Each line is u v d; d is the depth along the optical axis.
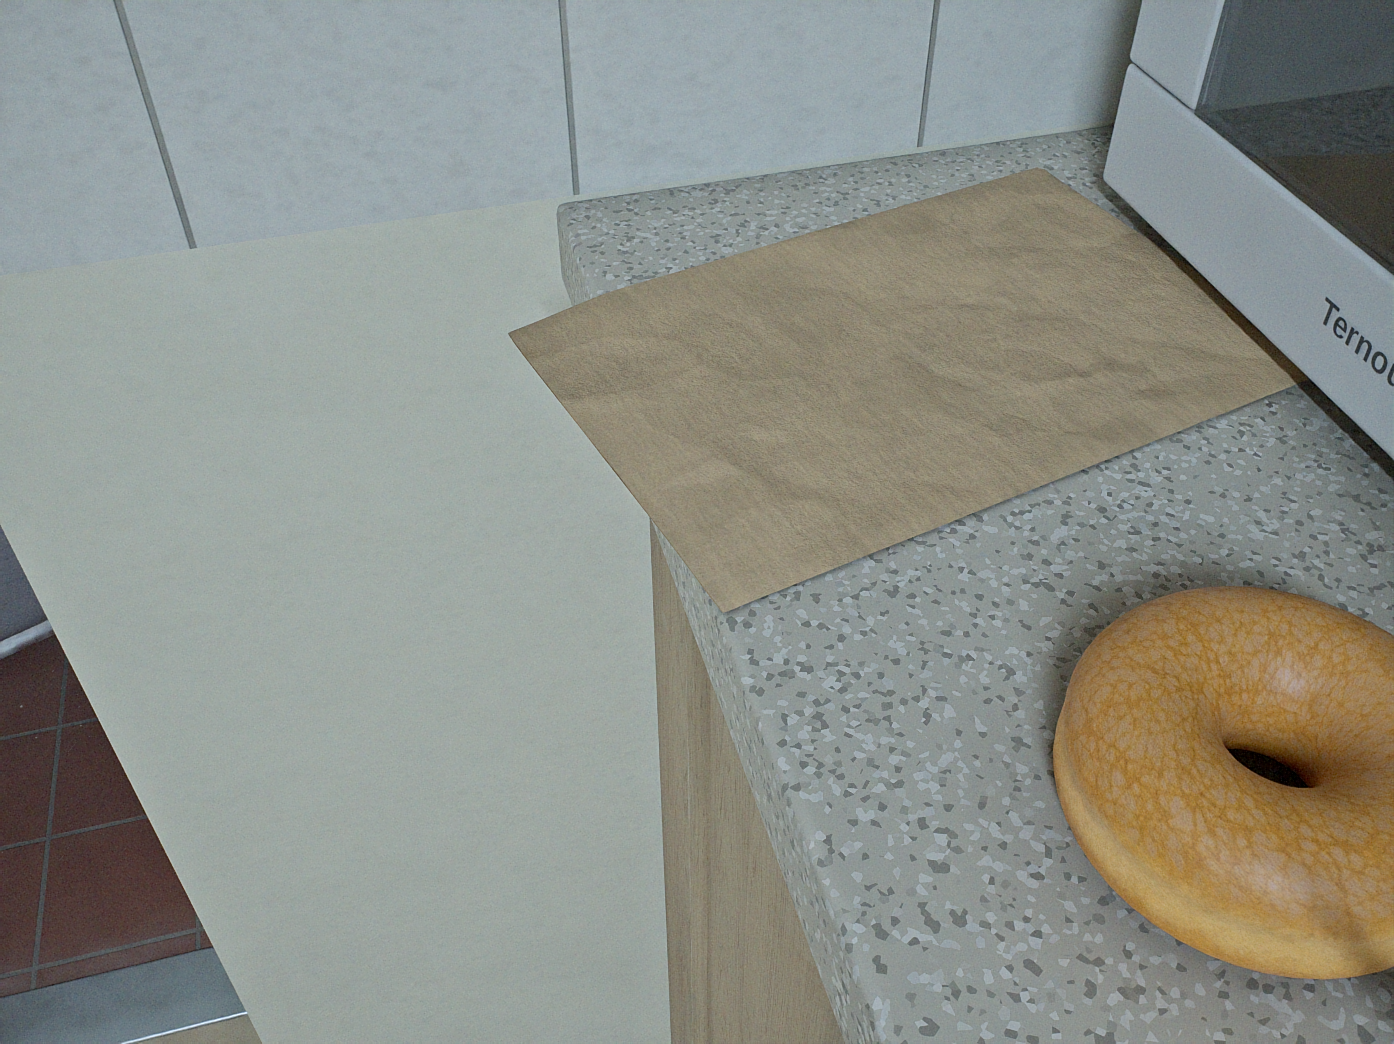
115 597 0.601
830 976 0.306
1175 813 0.266
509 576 0.661
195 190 0.486
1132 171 0.485
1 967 1.260
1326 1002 0.276
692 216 0.517
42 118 0.454
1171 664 0.292
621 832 0.838
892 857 0.302
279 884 0.777
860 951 0.285
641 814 0.831
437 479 0.607
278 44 0.459
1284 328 0.418
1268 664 0.298
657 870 0.879
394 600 0.650
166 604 0.612
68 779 1.421
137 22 0.442
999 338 0.452
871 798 0.314
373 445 0.584
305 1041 0.901
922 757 0.323
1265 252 0.420
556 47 0.487
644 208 0.521
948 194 0.525
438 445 0.594
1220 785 0.268
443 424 0.587
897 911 0.292
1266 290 0.423
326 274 0.523
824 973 0.312
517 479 0.620
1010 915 0.291
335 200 0.503
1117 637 0.302
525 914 0.871
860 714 0.333
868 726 0.330
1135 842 0.271
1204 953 0.284
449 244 0.529
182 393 0.541
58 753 1.447
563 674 0.721
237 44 0.456
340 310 0.535
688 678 0.631
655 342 0.451
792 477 0.399
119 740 0.662
